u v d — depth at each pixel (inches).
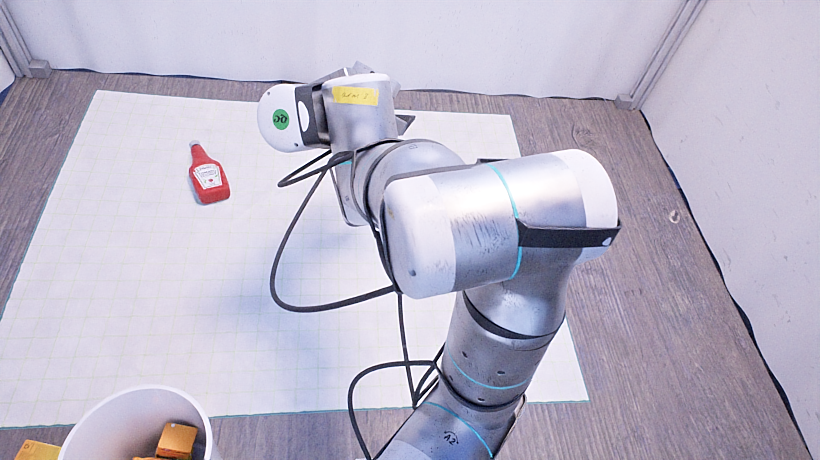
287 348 46.58
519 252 16.75
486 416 24.82
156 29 60.23
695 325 53.48
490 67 67.38
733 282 55.91
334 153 31.27
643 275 56.32
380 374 46.27
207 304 48.05
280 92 30.70
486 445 27.43
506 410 24.76
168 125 60.11
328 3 59.45
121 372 43.64
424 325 49.57
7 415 40.78
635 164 66.30
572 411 46.59
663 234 60.07
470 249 16.19
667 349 51.45
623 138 68.92
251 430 42.30
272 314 48.27
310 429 42.91
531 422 45.55
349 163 30.57
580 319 52.16
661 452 45.51
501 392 22.87
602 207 17.19
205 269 50.08
